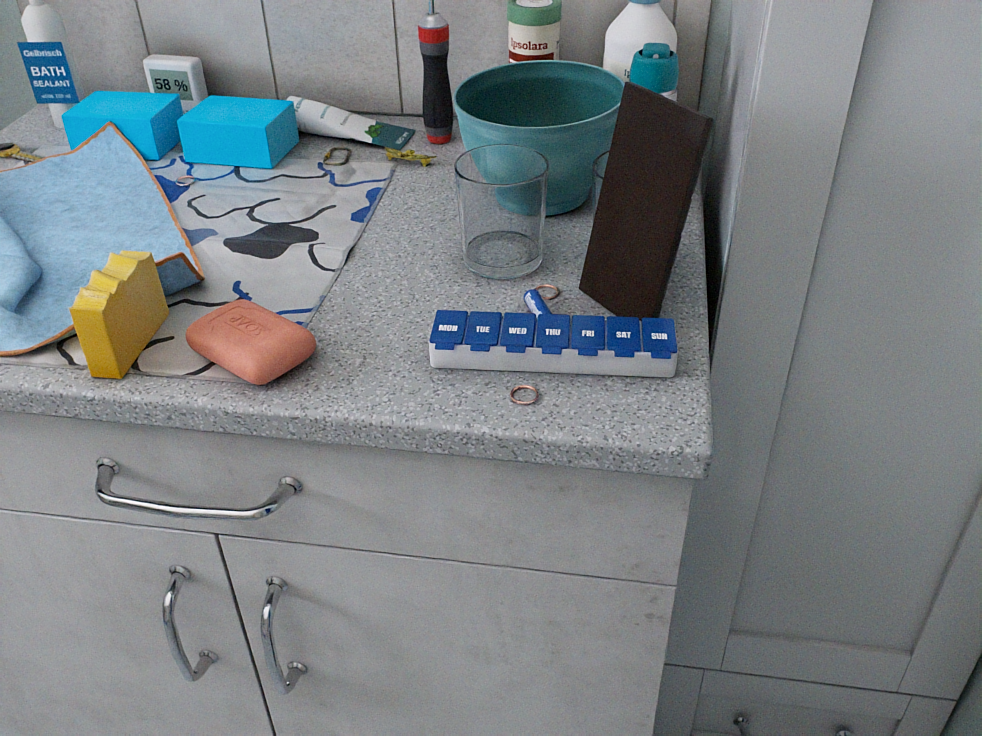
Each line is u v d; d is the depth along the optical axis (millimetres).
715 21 974
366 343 722
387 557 784
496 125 799
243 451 732
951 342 807
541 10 907
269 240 843
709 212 1008
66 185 946
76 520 821
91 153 993
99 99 1016
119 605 892
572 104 925
